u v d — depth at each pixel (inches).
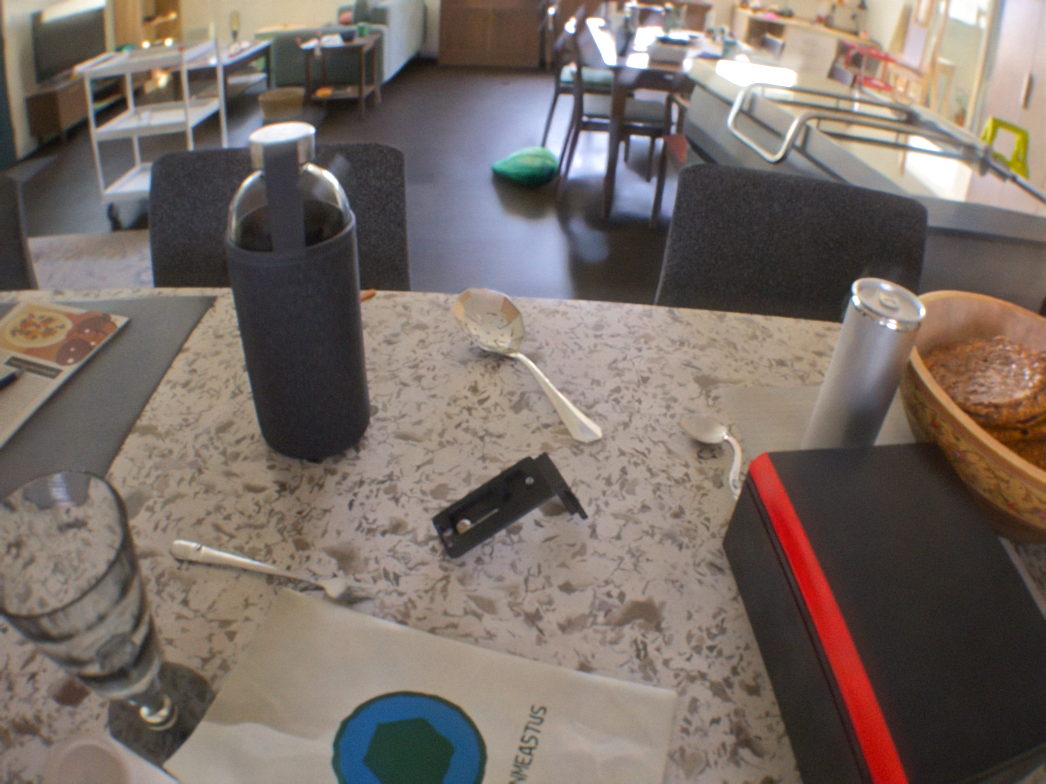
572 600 17.30
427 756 13.55
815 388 25.26
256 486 19.48
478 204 127.02
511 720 14.45
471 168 142.77
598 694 15.08
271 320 17.27
